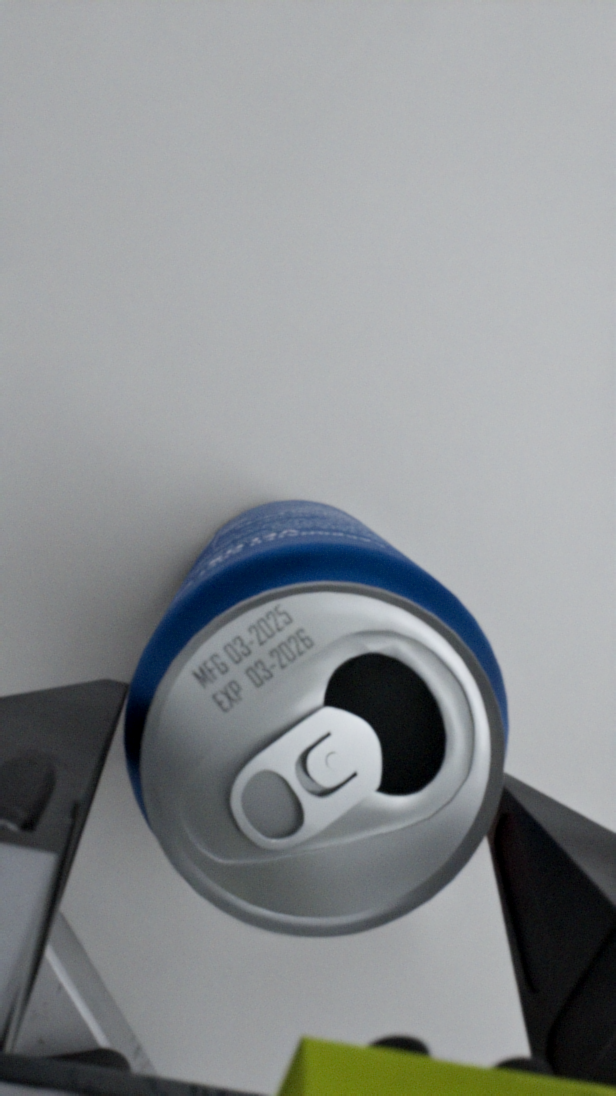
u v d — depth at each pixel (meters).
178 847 0.116
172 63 0.217
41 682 0.230
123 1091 0.070
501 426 0.234
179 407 0.226
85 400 0.224
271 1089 0.248
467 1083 0.053
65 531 0.227
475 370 0.231
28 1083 0.068
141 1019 0.243
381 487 0.233
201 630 0.112
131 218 0.220
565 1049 0.103
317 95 0.220
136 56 0.216
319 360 0.228
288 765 0.114
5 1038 0.074
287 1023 0.246
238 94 0.219
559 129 0.227
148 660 0.121
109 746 0.127
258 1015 0.245
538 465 0.236
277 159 0.221
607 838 0.125
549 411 0.234
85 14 0.214
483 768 0.119
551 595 0.240
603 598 0.241
